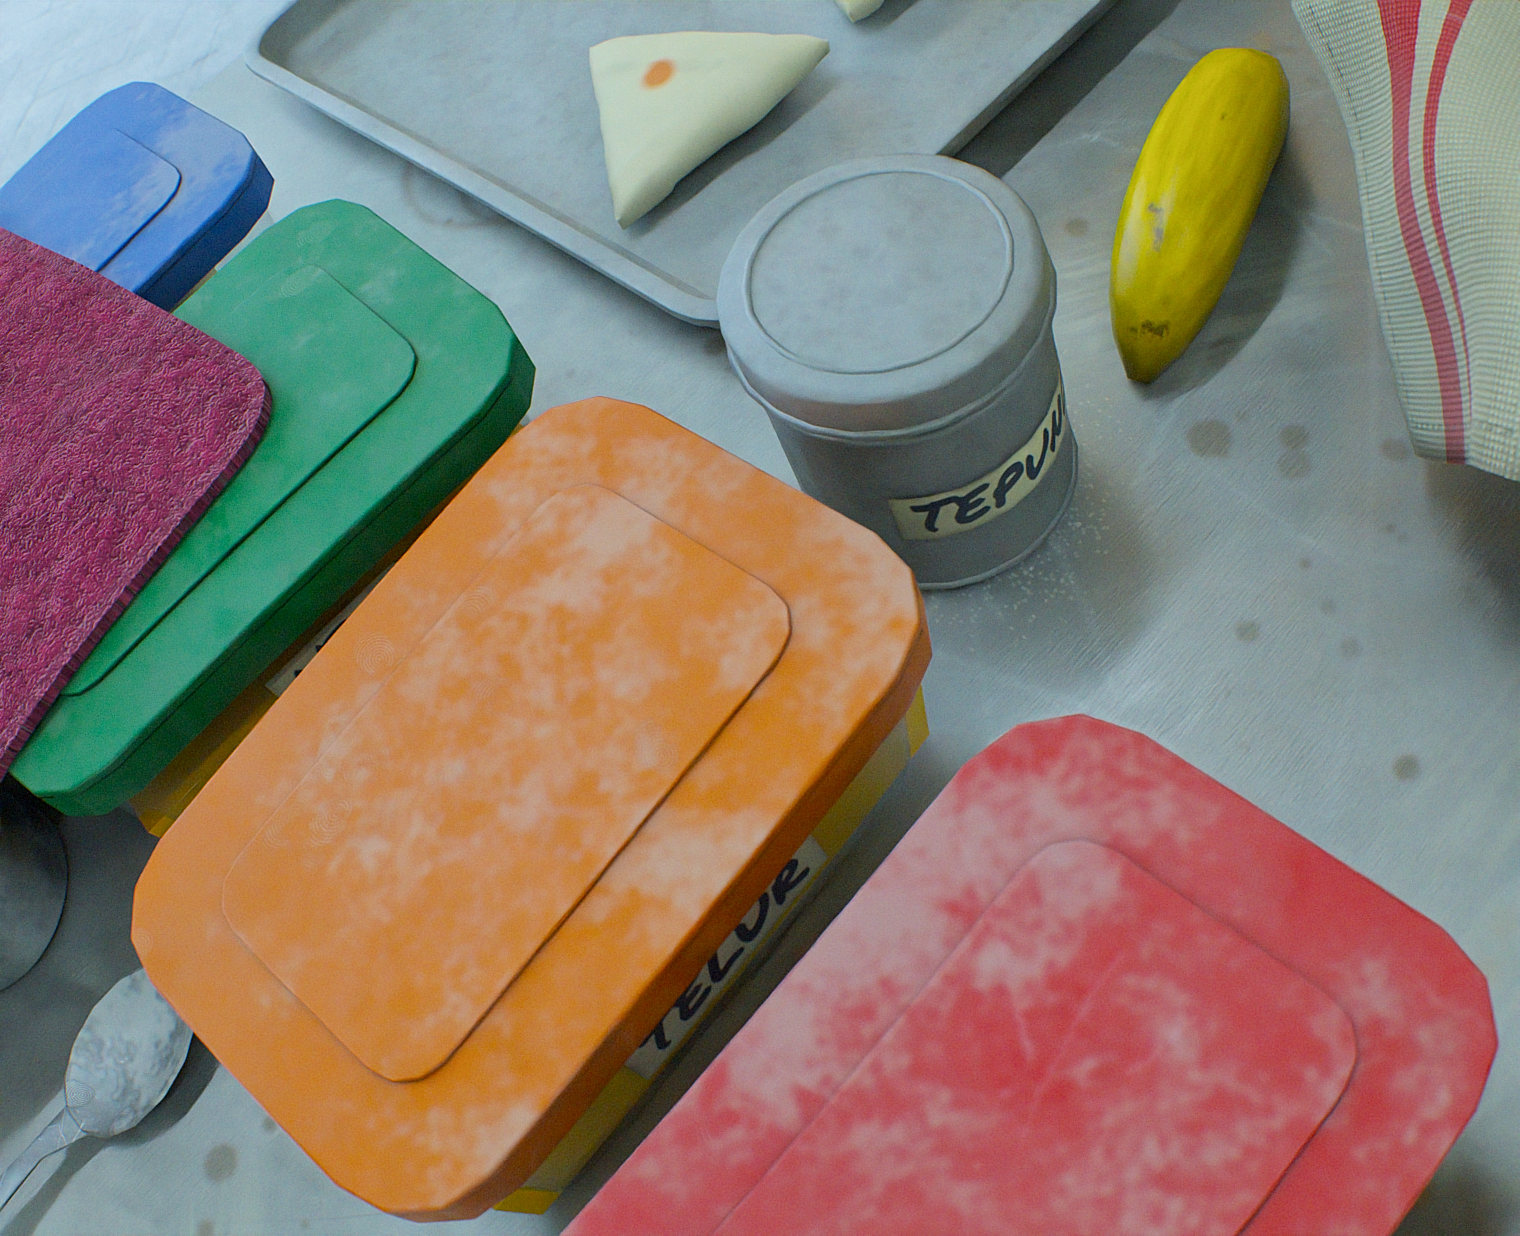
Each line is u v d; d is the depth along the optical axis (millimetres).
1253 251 412
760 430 425
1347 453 373
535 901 295
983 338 313
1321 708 344
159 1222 355
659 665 313
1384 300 342
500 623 329
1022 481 356
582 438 350
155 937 315
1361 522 363
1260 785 339
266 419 378
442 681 325
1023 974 263
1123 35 467
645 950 285
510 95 525
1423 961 245
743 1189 258
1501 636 339
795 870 326
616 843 296
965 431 330
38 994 398
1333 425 378
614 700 312
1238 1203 233
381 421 370
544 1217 333
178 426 382
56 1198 365
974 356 312
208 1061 374
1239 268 410
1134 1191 239
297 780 325
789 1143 260
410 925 299
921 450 332
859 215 339
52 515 380
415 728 321
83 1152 370
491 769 312
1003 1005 261
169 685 348
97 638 358
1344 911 254
